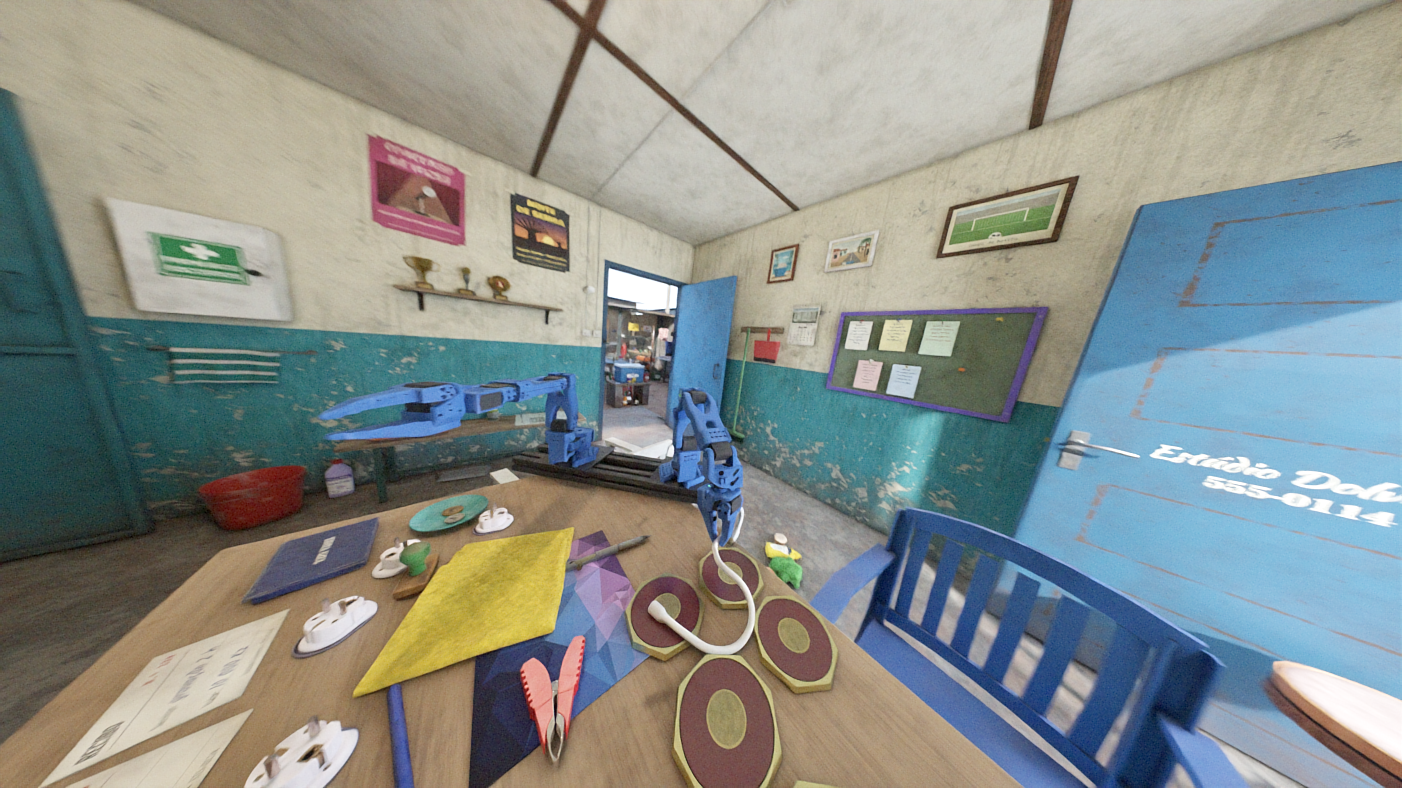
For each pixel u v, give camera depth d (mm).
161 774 185
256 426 1392
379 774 194
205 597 298
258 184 1259
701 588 362
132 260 1054
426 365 1769
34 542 1056
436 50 1090
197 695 224
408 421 275
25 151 908
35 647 794
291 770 181
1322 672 694
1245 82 854
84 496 1100
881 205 1627
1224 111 879
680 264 2946
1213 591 830
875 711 256
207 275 1158
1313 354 718
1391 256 652
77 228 1037
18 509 1025
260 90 1216
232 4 992
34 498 1040
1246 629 796
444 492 1681
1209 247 812
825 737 235
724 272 2677
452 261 1747
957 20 840
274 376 1362
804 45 948
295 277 1376
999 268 1269
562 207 2093
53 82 965
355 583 329
